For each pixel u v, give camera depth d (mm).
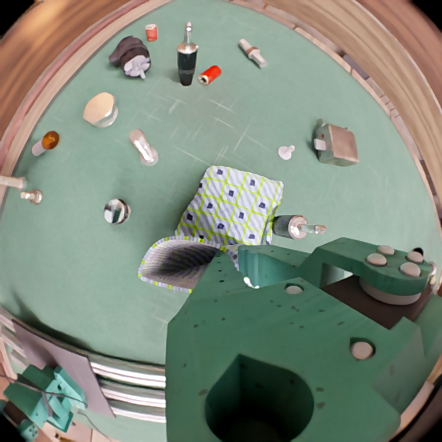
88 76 133
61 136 135
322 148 179
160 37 148
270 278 77
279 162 186
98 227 153
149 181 161
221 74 168
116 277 158
